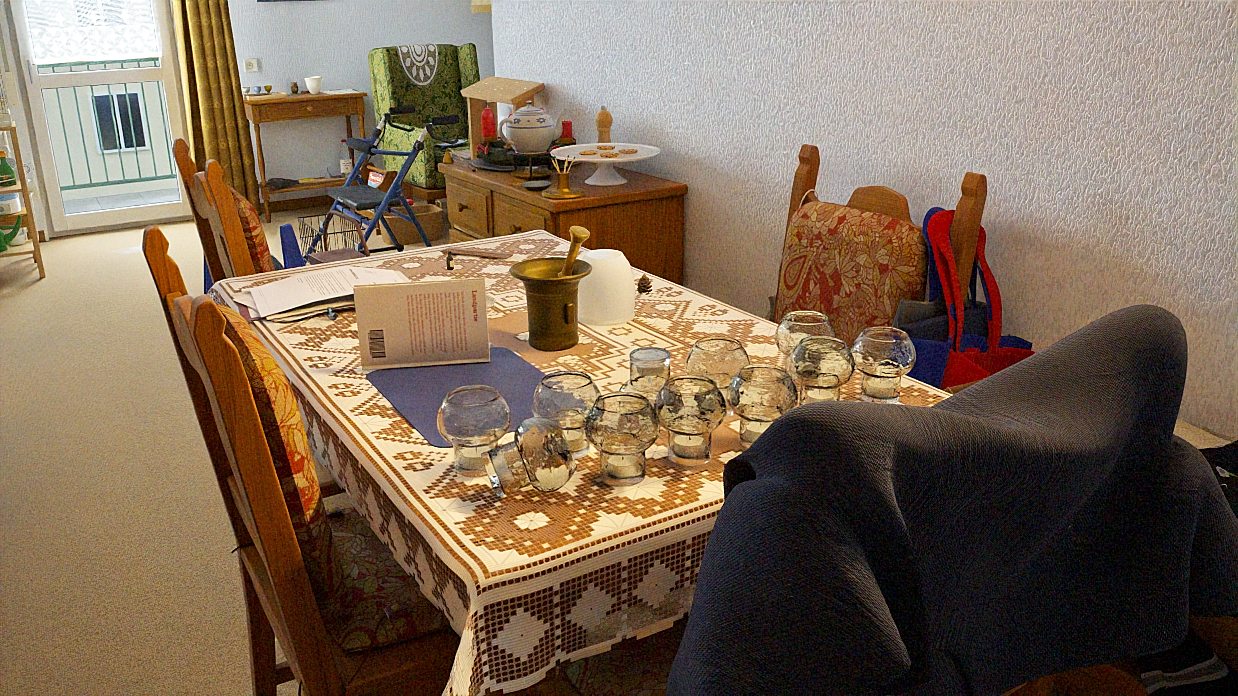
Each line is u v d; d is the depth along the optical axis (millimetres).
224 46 5750
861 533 713
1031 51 1739
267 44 6169
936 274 1822
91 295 4688
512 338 1694
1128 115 1608
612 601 1094
